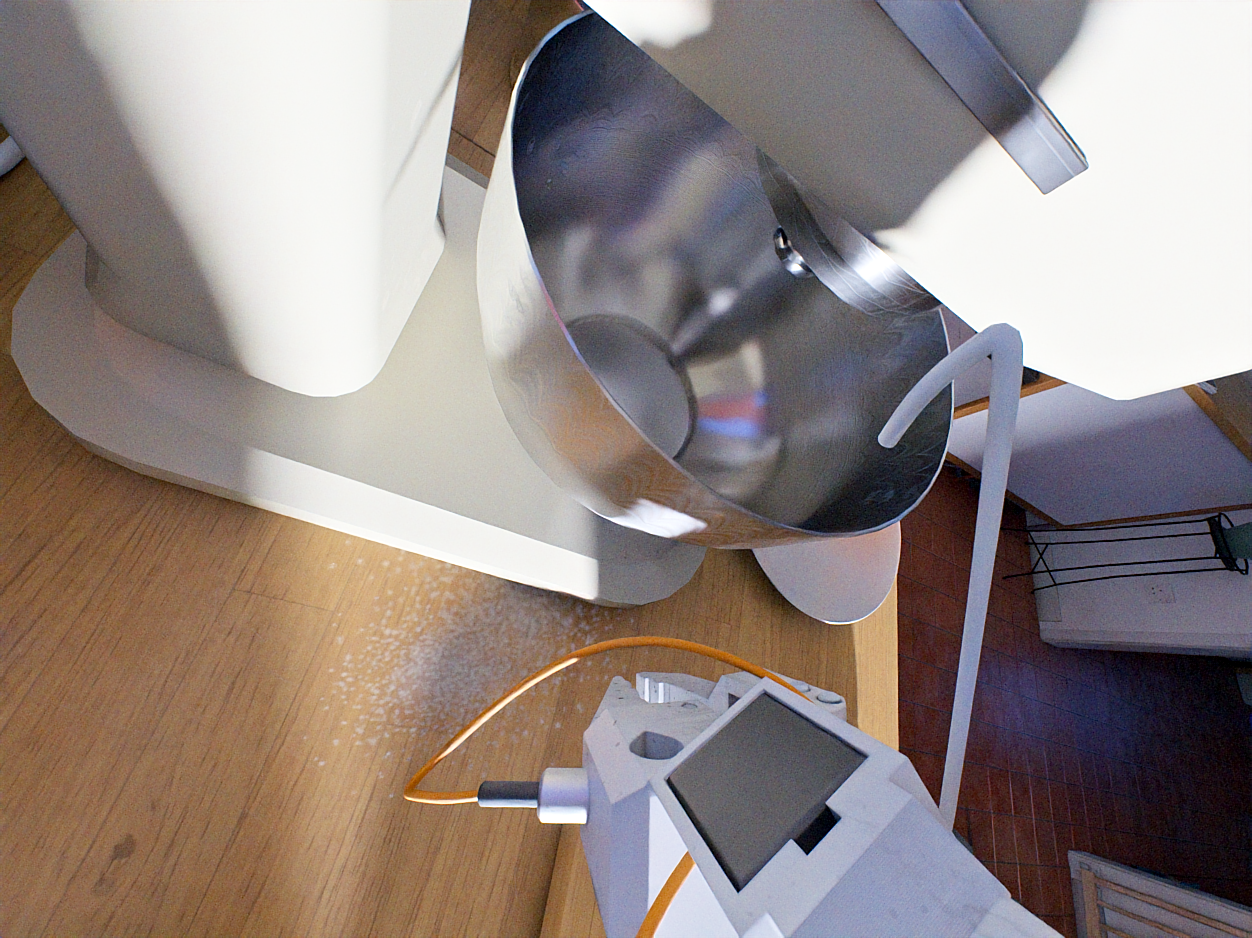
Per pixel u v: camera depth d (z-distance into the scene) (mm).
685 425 307
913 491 184
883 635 422
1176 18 58
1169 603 2007
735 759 80
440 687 243
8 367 196
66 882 170
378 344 221
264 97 101
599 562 264
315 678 220
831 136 79
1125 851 2214
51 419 199
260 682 210
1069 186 78
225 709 202
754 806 69
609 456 137
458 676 248
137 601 197
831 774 67
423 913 217
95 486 200
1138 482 1913
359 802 216
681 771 84
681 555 295
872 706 393
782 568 368
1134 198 77
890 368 243
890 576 418
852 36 67
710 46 73
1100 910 1850
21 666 178
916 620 1889
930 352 226
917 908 51
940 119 73
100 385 182
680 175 251
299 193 125
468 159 334
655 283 294
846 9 64
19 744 173
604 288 282
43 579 186
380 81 114
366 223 148
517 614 271
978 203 83
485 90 357
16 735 173
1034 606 2382
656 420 296
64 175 130
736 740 84
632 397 291
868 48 67
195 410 193
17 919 163
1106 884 1830
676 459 287
